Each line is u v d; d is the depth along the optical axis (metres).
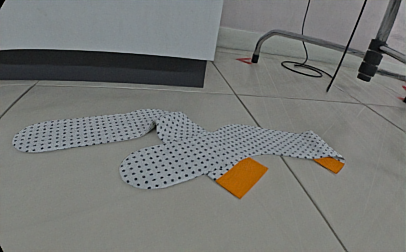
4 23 0.300
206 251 0.190
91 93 0.409
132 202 0.221
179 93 0.477
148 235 0.193
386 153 0.407
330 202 0.268
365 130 0.484
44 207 0.192
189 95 0.477
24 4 0.298
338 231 0.230
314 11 1.022
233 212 0.233
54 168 0.236
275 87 0.629
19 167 0.225
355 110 0.592
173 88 0.494
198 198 0.241
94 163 0.257
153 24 0.376
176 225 0.208
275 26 1.023
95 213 0.201
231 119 0.414
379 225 0.244
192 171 0.270
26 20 0.313
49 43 0.346
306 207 0.255
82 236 0.178
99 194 0.221
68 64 0.419
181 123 0.357
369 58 0.579
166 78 0.490
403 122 0.589
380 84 1.006
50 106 0.345
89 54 0.421
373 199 0.284
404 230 0.240
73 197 0.210
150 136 0.324
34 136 0.270
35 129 0.282
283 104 0.527
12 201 0.186
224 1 0.908
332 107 0.574
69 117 0.328
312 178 0.304
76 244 0.171
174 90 0.487
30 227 0.171
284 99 0.558
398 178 0.338
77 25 0.344
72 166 0.245
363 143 0.425
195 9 0.379
